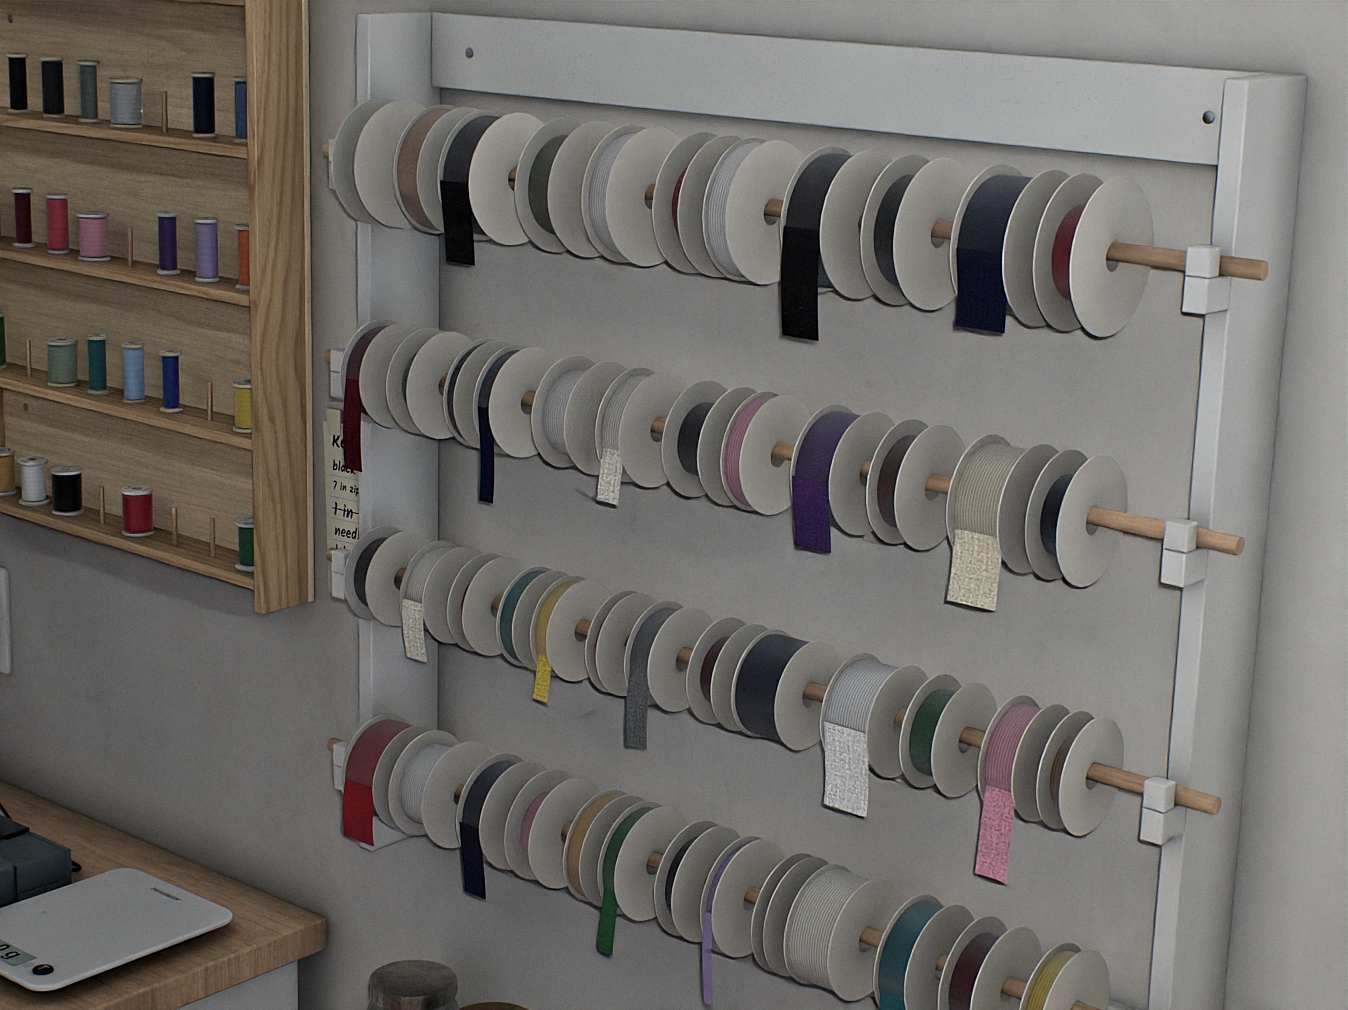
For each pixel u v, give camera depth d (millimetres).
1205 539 1488
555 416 1796
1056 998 1595
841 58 1704
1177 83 1538
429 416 1904
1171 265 1472
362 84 1928
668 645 1780
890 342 1733
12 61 2286
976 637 1728
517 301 1969
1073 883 1709
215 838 2361
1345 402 1513
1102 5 1576
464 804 1928
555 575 1880
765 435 1689
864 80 1694
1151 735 1647
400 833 2107
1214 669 1540
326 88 2074
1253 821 1607
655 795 1962
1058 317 1516
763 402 1691
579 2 1870
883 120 1689
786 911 1747
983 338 1680
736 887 1777
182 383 2260
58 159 2326
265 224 2076
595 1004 2050
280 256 2095
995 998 1643
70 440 2392
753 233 1660
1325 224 1501
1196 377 1578
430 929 2174
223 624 2295
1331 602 1543
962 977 1638
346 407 1934
